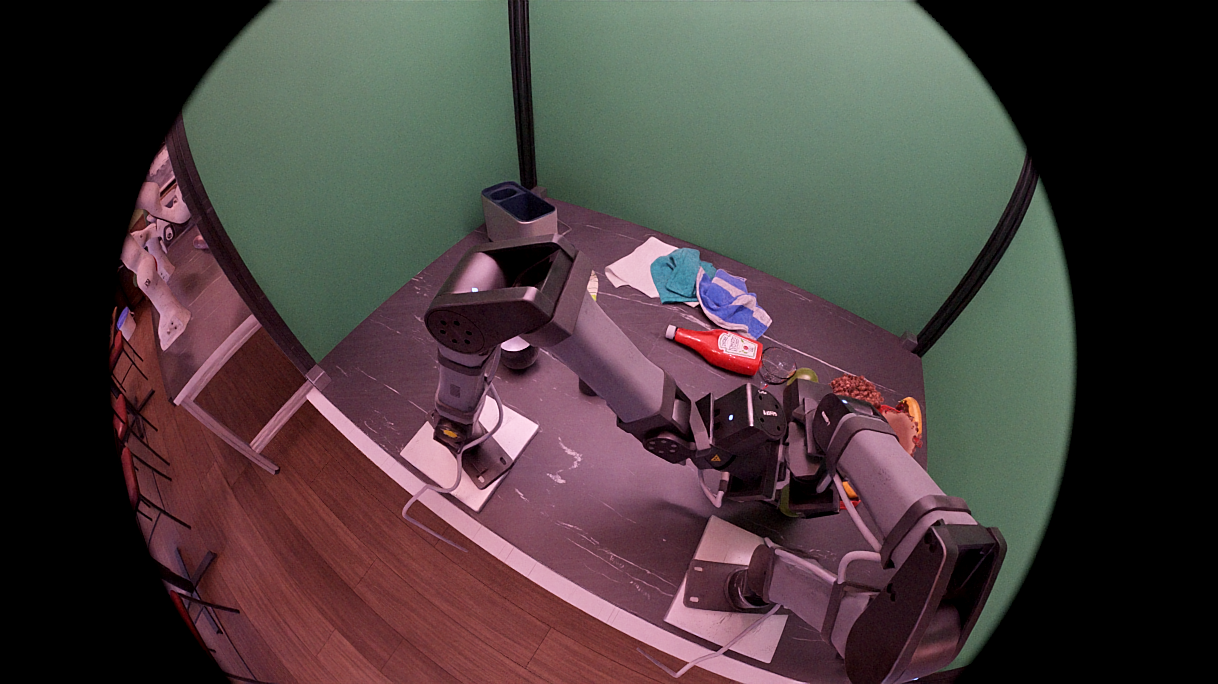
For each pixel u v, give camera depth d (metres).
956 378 0.607
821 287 0.897
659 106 0.778
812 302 0.904
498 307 0.264
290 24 0.302
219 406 1.517
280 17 0.271
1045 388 0.297
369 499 1.334
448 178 0.854
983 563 0.139
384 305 0.842
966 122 0.395
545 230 0.843
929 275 0.684
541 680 0.981
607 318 0.336
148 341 1.784
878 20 0.371
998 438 0.404
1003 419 0.405
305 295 0.634
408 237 0.831
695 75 0.679
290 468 1.369
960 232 0.565
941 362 0.692
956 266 0.620
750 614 0.458
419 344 0.770
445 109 0.729
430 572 1.186
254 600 0.966
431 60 0.615
